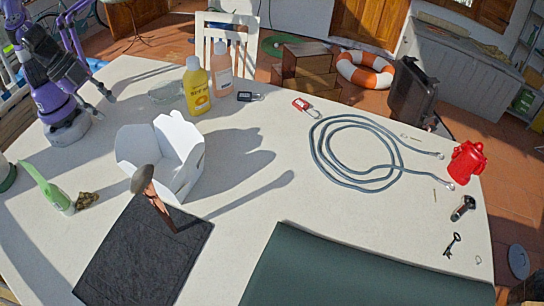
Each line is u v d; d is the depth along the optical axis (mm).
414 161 555
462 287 317
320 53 1503
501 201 1266
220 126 609
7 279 282
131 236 396
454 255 384
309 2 2501
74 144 545
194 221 428
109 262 357
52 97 466
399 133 624
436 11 1973
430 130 1471
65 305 290
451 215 436
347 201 475
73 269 338
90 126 590
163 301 326
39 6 1966
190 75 542
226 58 613
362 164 543
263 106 671
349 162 546
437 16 2003
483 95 1805
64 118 516
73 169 491
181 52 2430
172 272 360
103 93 445
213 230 423
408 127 644
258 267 373
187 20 3169
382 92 2064
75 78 354
